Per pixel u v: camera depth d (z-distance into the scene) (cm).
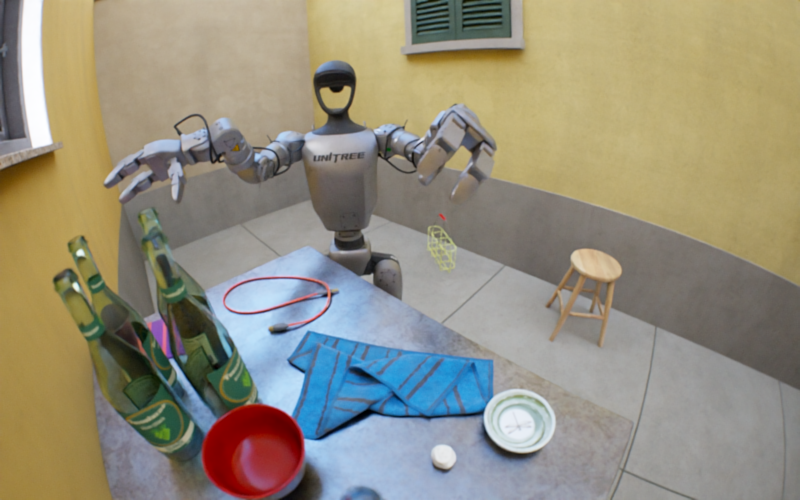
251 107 273.9
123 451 26.0
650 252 135.1
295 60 286.8
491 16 153.5
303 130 325.4
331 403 36.4
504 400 35.5
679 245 119.9
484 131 38.3
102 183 130.1
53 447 15.9
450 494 25.9
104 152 162.1
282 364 44.6
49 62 46.4
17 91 35.1
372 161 80.2
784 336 63.7
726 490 38.6
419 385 39.6
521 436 30.8
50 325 30.7
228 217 294.0
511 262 213.0
